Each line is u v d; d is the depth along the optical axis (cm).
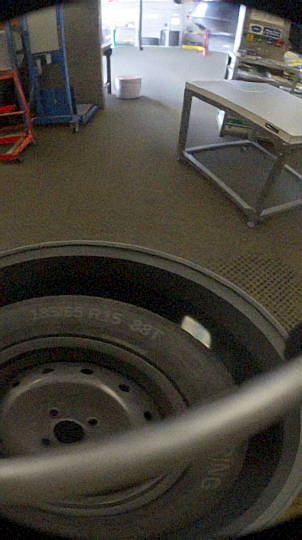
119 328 50.1
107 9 517.4
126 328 50.1
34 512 28.1
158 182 194.6
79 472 6.2
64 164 207.5
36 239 164.4
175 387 45.4
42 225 170.6
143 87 325.2
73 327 50.4
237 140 237.1
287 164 219.2
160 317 51.8
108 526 27.4
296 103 137.2
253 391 8.5
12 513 26.6
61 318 50.7
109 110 270.6
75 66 215.0
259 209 156.0
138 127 244.2
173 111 270.9
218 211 179.9
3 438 39.0
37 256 57.4
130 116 260.1
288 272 154.9
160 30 609.9
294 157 228.0
